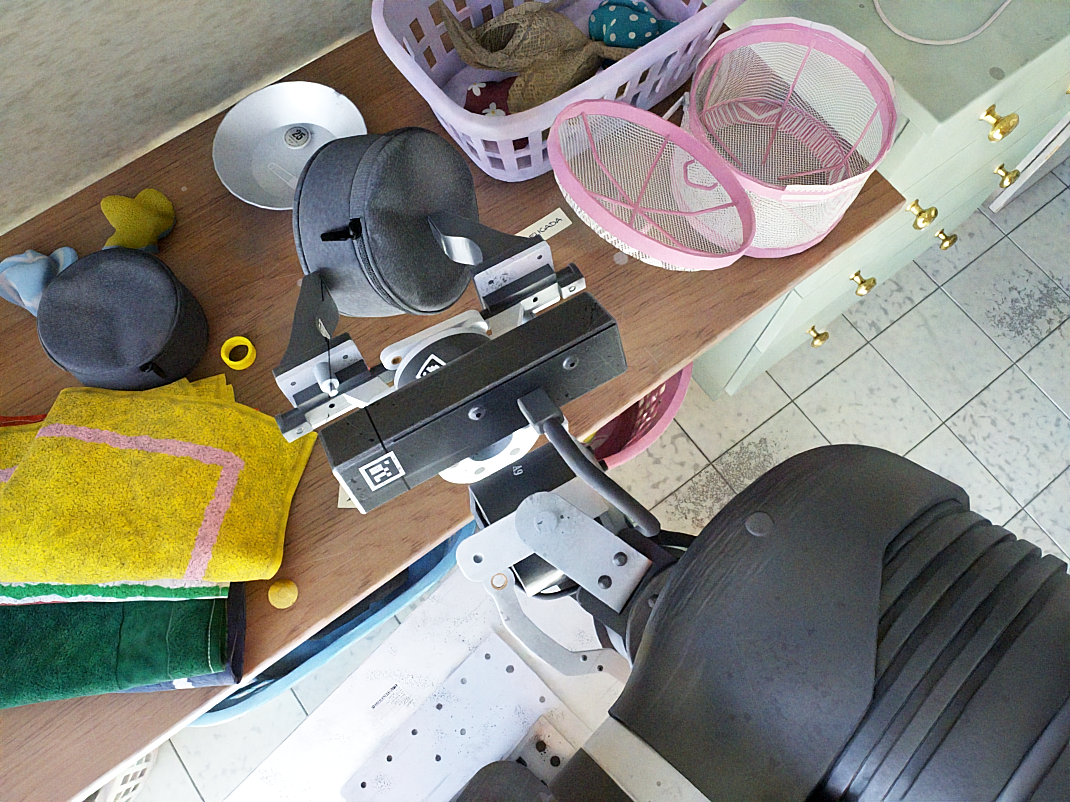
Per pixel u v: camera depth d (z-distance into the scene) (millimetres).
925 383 1478
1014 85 798
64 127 667
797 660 157
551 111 596
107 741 559
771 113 738
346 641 1052
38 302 651
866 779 149
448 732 820
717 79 761
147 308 605
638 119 604
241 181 698
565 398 330
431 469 321
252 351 649
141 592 548
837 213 655
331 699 838
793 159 732
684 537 374
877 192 722
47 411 640
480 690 835
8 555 515
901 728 148
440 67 729
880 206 717
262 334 665
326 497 620
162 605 559
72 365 586
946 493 181
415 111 743
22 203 699
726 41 645
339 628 1311
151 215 676
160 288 611
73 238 693
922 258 1567
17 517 523
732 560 172
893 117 623
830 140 725
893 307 1530
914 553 165
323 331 440
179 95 716
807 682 154
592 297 330
